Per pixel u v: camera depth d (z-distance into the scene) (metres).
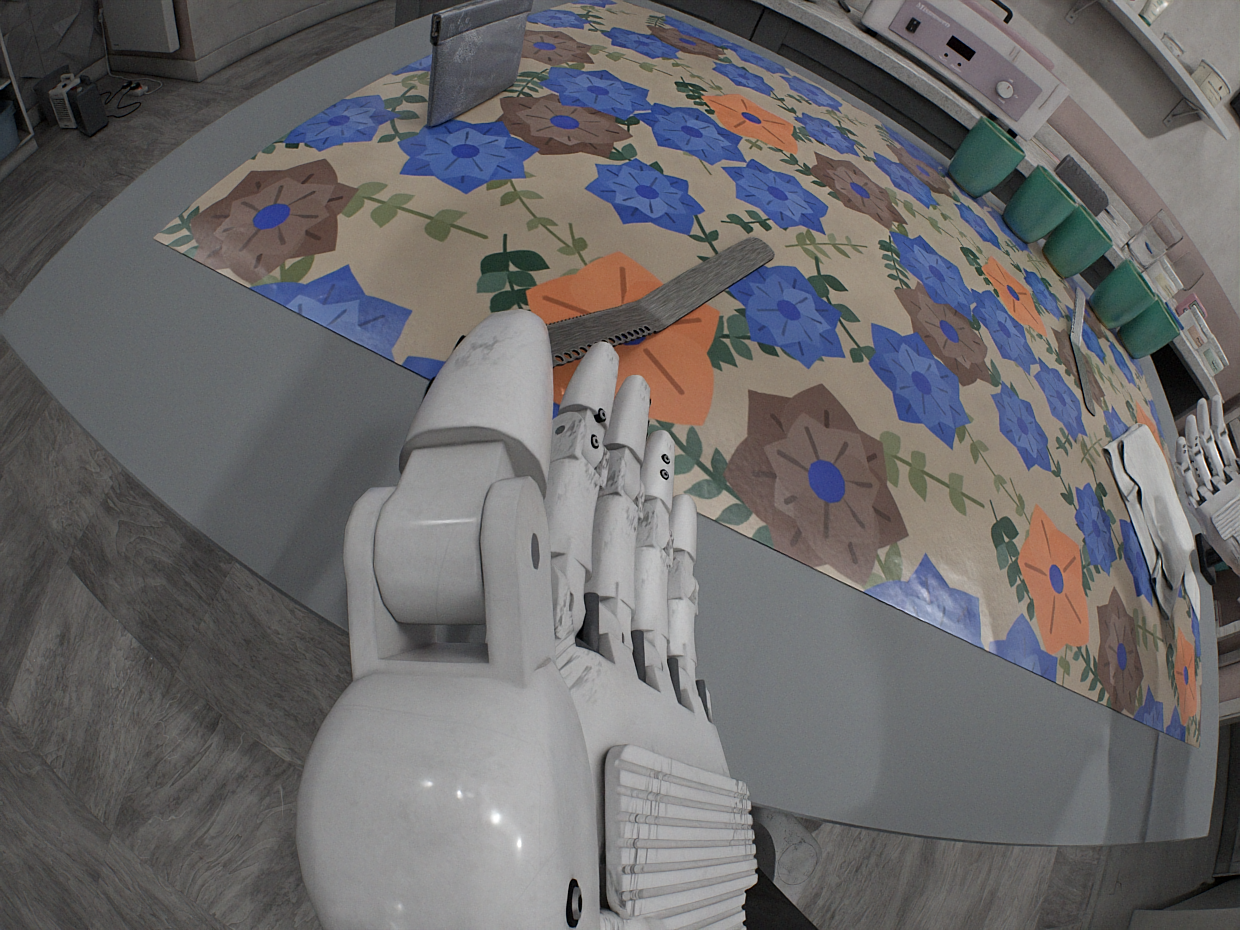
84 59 1.071
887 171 0.459
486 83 0.289
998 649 0.230
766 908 0.282
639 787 0.068
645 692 0.095
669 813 0.073
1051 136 0.876
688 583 0.158
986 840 0.179
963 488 0.272
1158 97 0.606
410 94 0.297
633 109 0.356
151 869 0.472
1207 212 0.720
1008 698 0.219
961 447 0.288
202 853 0.541
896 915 0.820
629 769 0.070
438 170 0.265
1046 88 0.558
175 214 0.202
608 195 0.292
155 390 0.164
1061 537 0.289
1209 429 0.271
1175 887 0.965
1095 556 0.297
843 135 0.469
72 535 0.678
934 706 0.205
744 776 0.172
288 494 0.169
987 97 0.638
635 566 0.138
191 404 0.168
